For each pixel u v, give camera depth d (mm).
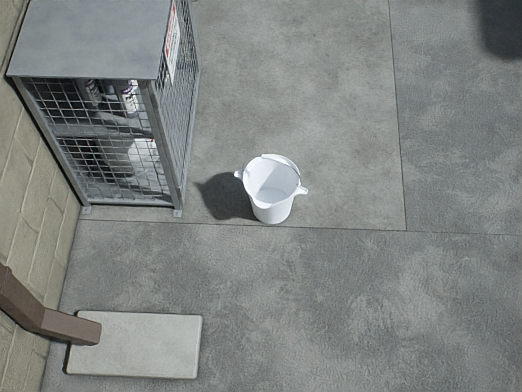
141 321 2631
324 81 3331
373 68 3372
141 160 2597
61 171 2699
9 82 2164
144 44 2150
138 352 2565
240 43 3476
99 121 2504
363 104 3250
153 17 2214
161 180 2963
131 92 2199
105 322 2631
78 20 2211
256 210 2829
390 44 3458
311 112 3229
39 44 2156
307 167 3060
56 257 2679
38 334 2501
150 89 2158
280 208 2751
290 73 3362
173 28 2507
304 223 2905
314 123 3193
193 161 3086
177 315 2643
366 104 3250
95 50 2139
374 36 3489
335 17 3567
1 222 2139
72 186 2847
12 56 2130
